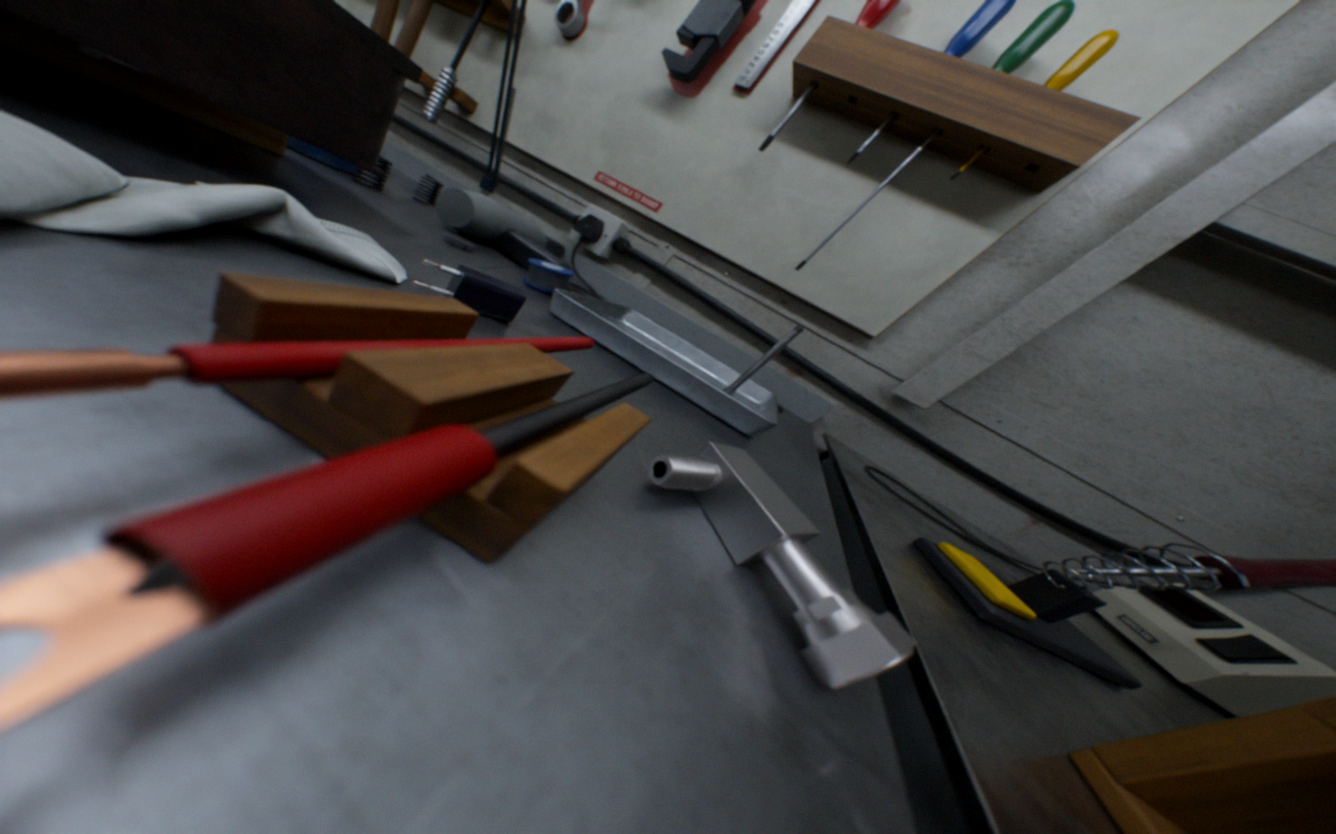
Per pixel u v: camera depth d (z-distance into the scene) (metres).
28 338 0.072
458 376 0.082
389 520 0.051
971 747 0.106
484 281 0.204
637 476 0.145
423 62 0.672
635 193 0.567
